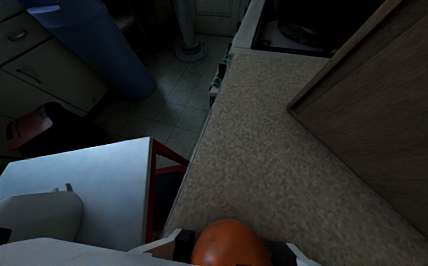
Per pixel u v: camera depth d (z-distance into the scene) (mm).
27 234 176
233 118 127
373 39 58
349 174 94
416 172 65
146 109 1320
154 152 328
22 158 912
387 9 51
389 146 69
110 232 224
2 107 762
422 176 64
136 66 1153
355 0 133
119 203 247
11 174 293
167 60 1745
